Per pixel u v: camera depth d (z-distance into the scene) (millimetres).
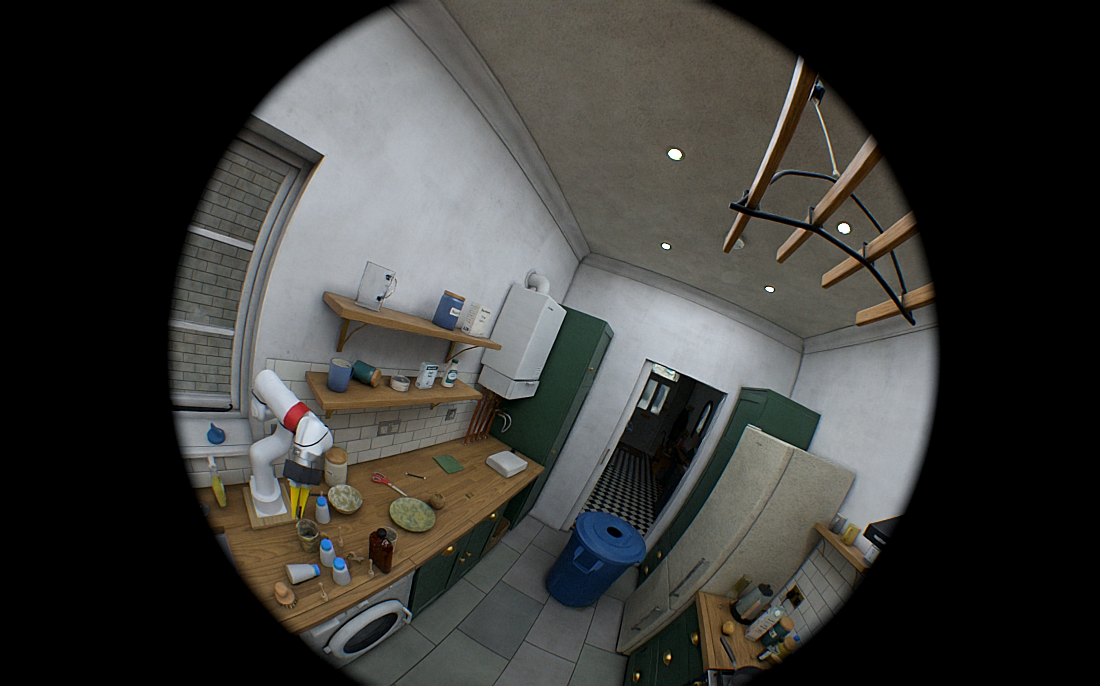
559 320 1879
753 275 1354
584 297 2502
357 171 542
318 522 536
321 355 697
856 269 222
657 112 625
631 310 2341
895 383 522
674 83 462
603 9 256
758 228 938
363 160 536
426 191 829
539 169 1291
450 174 880
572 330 1956
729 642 449
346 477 801
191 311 237
